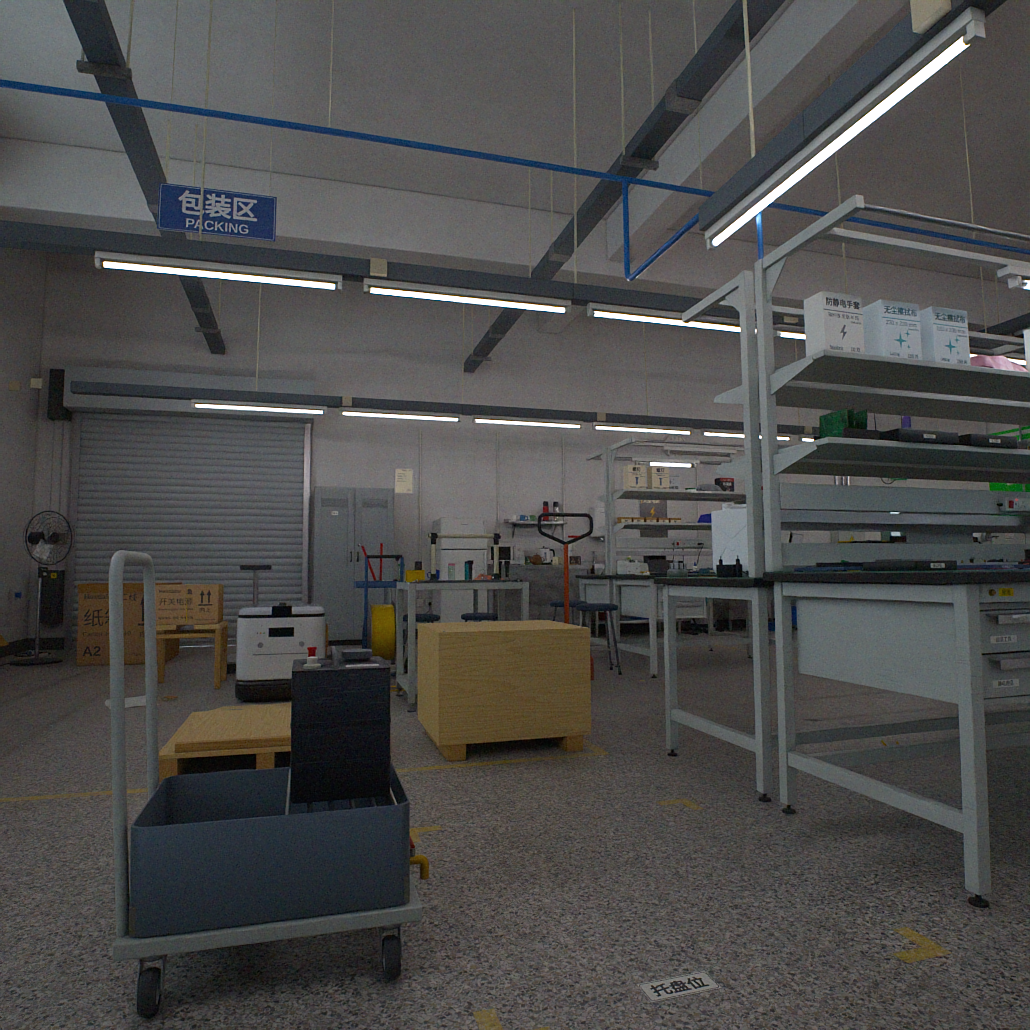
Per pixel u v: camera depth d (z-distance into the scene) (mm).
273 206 3857
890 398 2773
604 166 6329
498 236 6935
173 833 1290
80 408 7546
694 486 9925
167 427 7990
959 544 2643
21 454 7249
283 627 4476
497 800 2492
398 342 8879
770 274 2445
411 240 6680
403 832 1412
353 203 6548
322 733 1447
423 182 6572
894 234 7607
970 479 3095
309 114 5560
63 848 2038
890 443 2263
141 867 1271
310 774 1434
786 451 2387
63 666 6152
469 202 6877
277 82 5182
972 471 2842
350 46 4832
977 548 2667
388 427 8761
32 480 7559
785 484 2420
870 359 2267
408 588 4178
